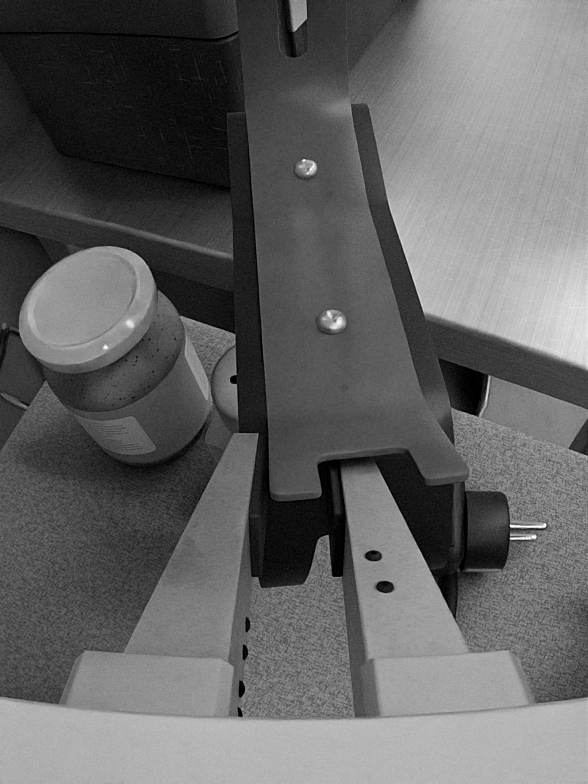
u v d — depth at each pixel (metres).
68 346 0.231
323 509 0.146
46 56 0.362
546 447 0.307
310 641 0.273
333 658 0.269
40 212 0.442
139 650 0.073
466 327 0.345
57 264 0.253
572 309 0.343
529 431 1.249
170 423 0.284
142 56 0.333
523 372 0.352
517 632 0.264
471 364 0.370
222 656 0.072
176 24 0.302
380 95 0.458
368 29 0.479
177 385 0.273
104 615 0.288
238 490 0.112
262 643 0.275
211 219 0.408
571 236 0.369
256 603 0.285
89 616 0.289
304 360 0.149
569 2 0.521
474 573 0.280
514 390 1.298
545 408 1.269
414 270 0.368
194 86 0.341
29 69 0.380
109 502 0.317
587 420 0.451
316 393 0.143
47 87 0.391
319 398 0.142
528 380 0.356
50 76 0.379
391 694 0.063
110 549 0.305
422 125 0.434
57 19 0.328
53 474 0.329
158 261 0.430
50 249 0.535
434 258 0.371
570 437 1.231
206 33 0.301
